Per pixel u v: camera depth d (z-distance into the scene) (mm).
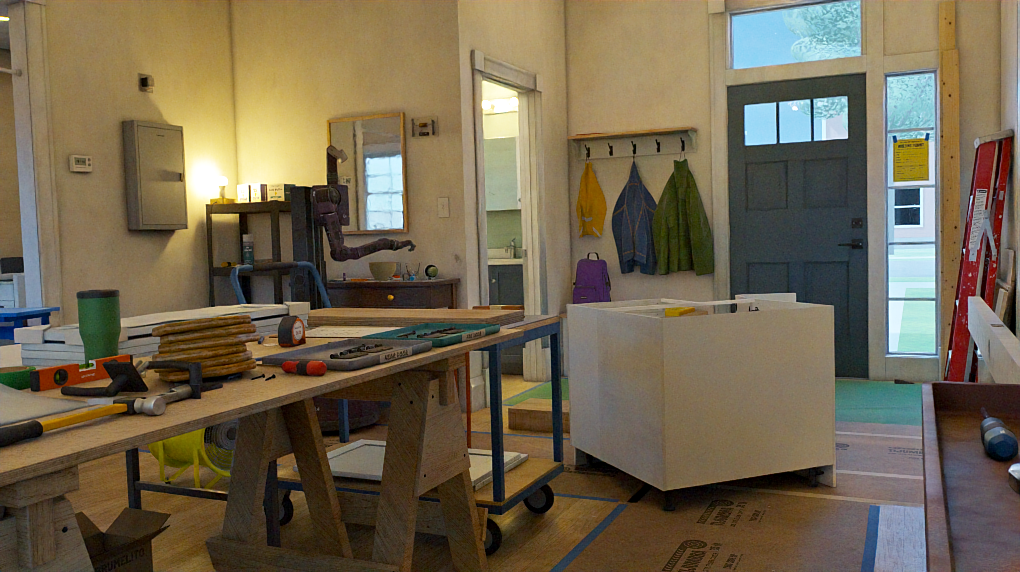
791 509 3201
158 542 3055
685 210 6155
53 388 1653
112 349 1862
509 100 6754
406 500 2028
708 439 3222
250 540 2194
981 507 739
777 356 3323
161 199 5063
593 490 3512
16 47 4427
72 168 4612
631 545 2884
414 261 5245
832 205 5851
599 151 6482
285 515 3163
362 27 5293
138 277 5031
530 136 6037
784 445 3352
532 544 2922
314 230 4786
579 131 6558
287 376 1718
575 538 2967
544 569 2701
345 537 2559
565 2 6540
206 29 5523
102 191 4811
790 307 3632
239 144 5754
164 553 2944
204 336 1653
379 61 5258
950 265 5339
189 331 1652
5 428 1175
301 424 2427
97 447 1167
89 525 2695
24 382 1658
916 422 4527
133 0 5007
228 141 5696
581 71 6521
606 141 6454
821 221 5875
